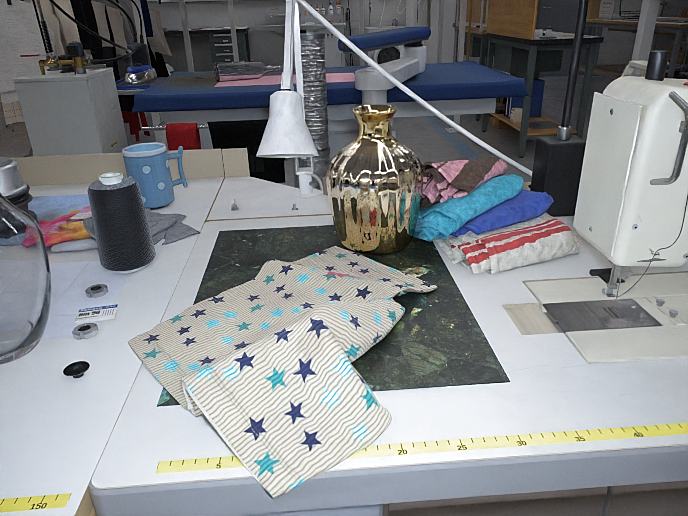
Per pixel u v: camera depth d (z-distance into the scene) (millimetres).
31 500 420
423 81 2201
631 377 533
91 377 558
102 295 713
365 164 733
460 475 446
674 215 536
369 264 766
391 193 737
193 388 464
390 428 479
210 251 836
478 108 2165
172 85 2286
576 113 6113
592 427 473
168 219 941
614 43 8639
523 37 4233
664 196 526
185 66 8329
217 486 433
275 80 2347
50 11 3039
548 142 879
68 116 1978
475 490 455
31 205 1044
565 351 575
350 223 771
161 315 666
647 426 472
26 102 1948
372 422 462
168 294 714
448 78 2262
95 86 2005
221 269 774
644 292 683
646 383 524
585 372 542
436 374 543
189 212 997
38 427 493
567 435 465
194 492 433
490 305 665
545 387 523
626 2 8398
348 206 757
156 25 5013
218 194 1087
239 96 2003
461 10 5030
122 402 521
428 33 2278
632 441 457
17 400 528
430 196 794
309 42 1828
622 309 648
